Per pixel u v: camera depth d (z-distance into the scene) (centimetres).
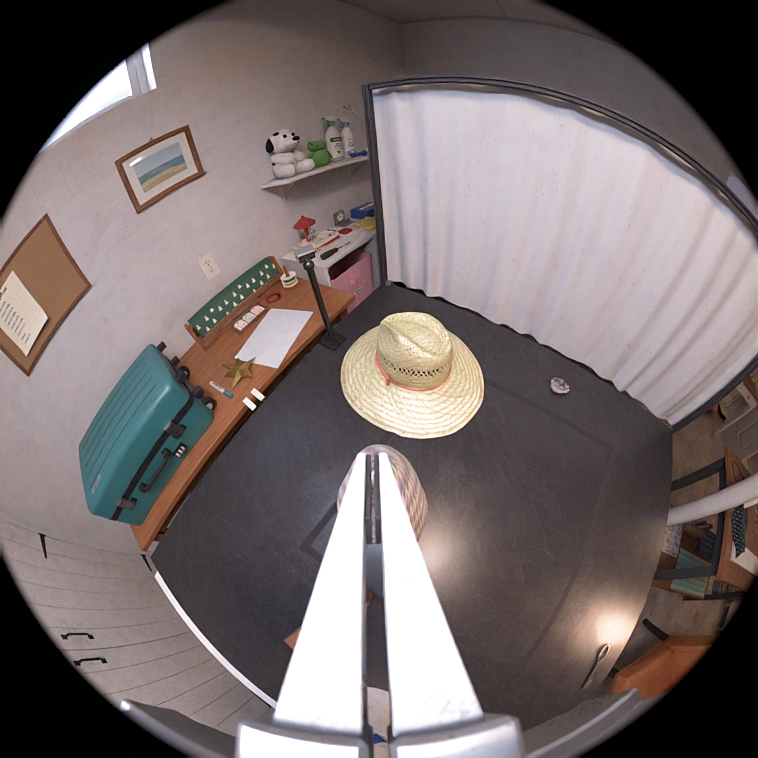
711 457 85.2
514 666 23.8
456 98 26.7
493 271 61.1
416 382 55.0
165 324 73.3
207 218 66.4
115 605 32.1
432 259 69.9
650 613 44.8
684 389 36.4
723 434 88.8
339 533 5.7
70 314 32.9
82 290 34.3
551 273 51.1
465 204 50.4
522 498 45.8
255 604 35.6
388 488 7.4
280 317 89.8
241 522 46.4
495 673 23.7
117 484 37.6
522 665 23.4
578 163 25.4
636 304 38.2
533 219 43.1
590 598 28.8
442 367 52.6
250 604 35.5
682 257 20.4
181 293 74.0
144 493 47.0
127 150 21.3
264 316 91.5
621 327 45.7
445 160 42.8
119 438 40.2
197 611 32.0
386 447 24.8
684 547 49.1
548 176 32.4
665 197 15.8
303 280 103.1
